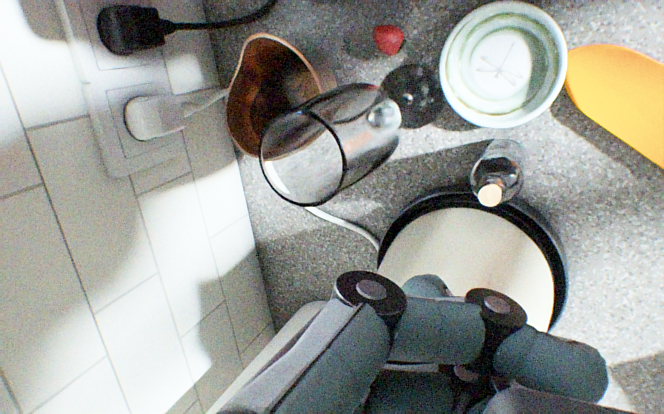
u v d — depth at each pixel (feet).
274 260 1.859
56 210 1.116
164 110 1.269
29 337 1.063
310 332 0.257
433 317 0.295
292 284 1.867
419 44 1.314
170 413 1.468
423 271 1.078
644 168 1.190
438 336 0.294
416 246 1.198
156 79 1.346
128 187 1.305
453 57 1.243
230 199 1.718
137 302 1.343
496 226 1.243
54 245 1.113
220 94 1.505
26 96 1.044
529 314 1.068
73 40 1.116
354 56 1.408
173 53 1.444
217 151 1.645
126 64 1.247
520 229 1.284
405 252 1.198
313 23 1.423
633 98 1.125
